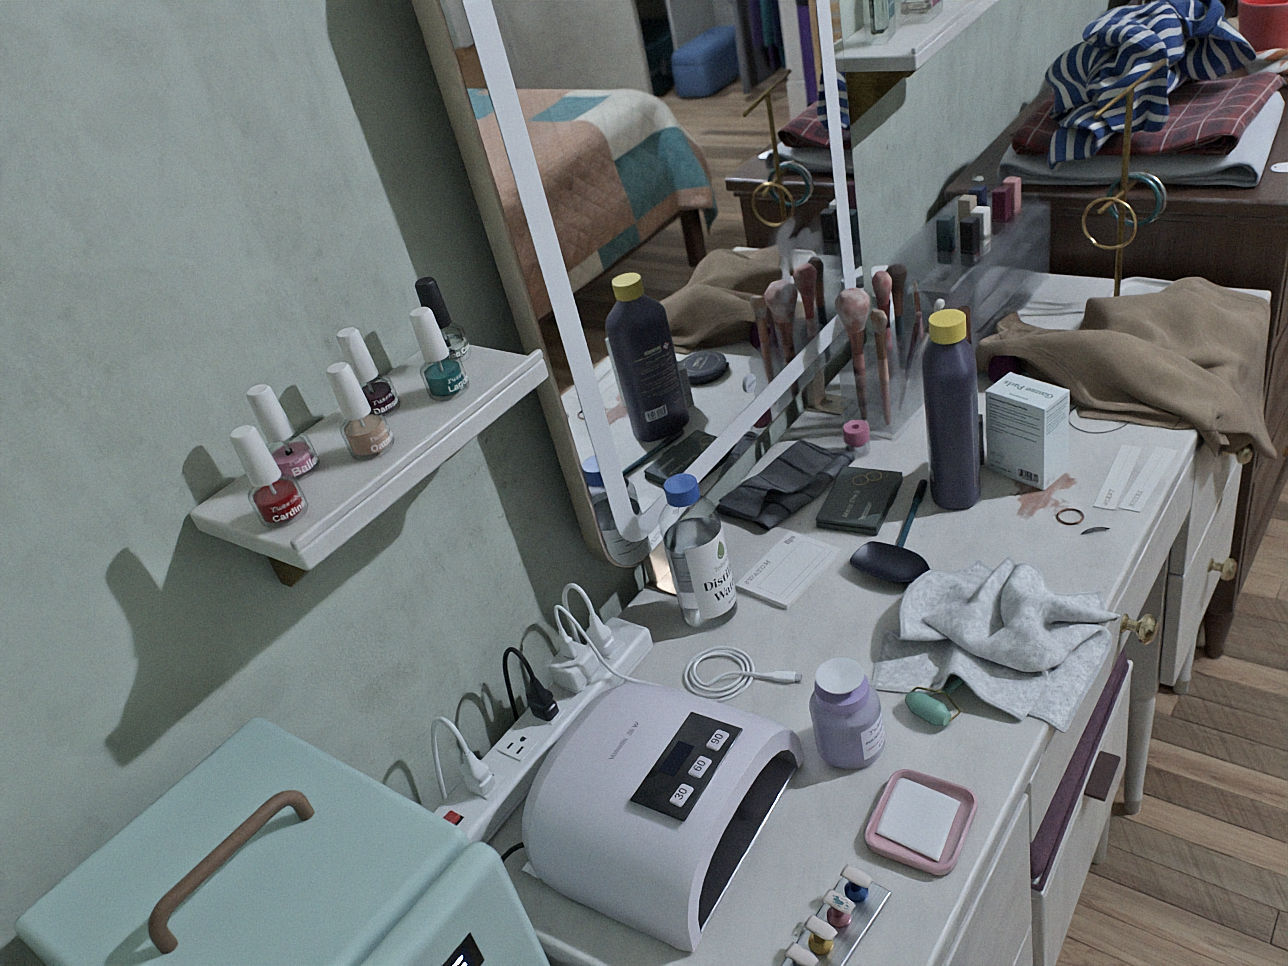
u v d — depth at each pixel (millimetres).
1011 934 1017
